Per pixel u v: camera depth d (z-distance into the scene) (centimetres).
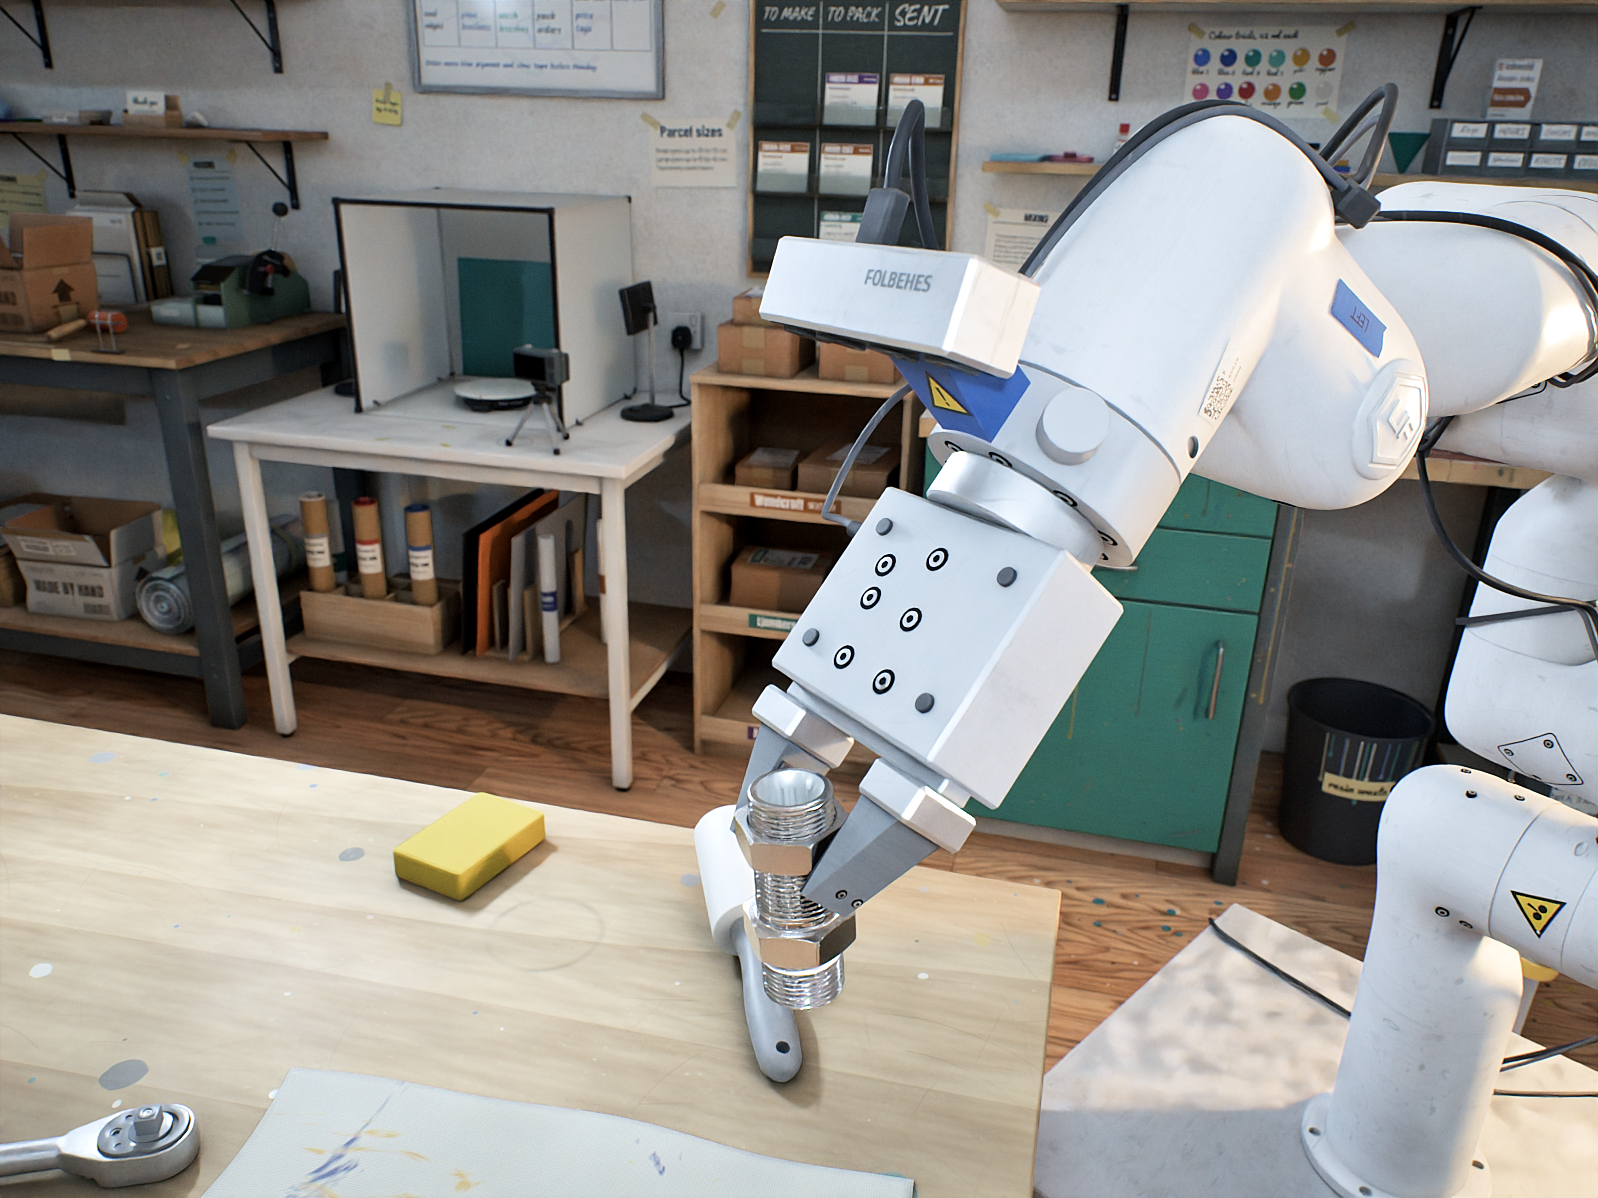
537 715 301.1
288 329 289.0
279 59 295.7
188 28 299.5
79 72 311.1
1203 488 214.3
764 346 248.4
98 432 349.6
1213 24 244.3
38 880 90.8
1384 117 39.9
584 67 278.0
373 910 88.5
